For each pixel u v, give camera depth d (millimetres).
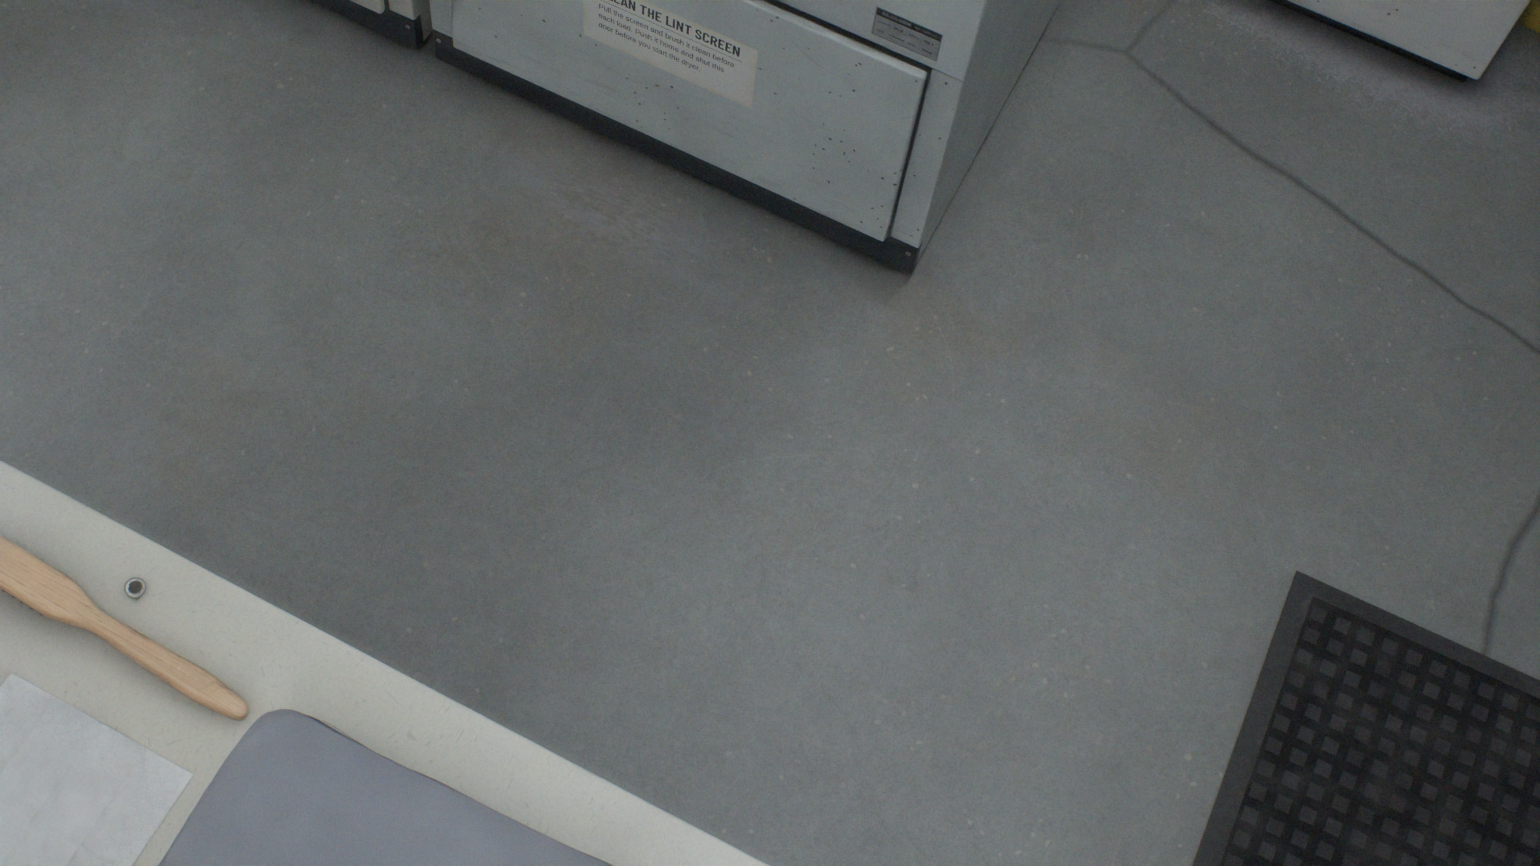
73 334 2493
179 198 2615
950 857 2223
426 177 2664
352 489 2409
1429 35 2790
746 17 2295
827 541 2421
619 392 2510
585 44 2500
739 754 2268
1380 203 2768
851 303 2609
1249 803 2273
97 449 2410
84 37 2746
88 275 2541
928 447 2502
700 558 2396
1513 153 2836
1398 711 2349
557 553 2385
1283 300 2666
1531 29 2967
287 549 2360
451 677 2291
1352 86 2879
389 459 2434
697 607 2362
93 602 1330
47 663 1331
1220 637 2393
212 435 2433
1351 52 2915
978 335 2598
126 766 1297
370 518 2390
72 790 1285
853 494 2459
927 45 2202
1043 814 2258
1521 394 2616
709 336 2565
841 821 2236
